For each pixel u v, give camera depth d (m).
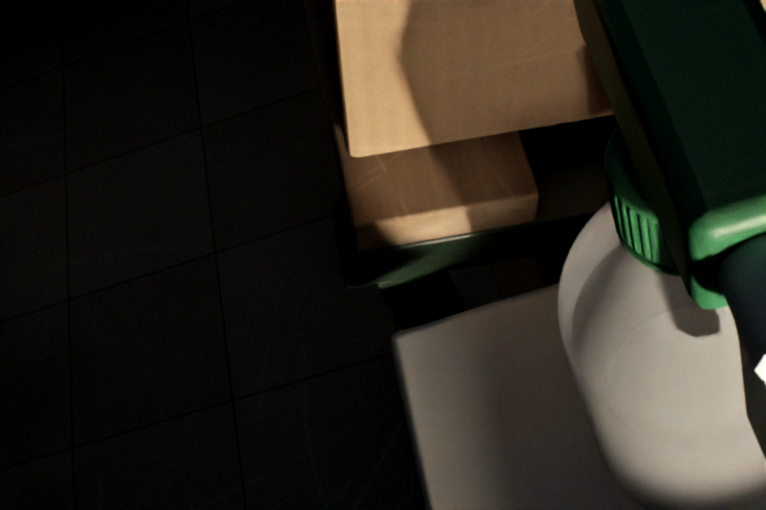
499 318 0.395
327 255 1.549
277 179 1.644
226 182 1.670
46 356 1.602
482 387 0.384
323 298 1.515
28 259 1.707
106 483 1.467
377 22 0.336
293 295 1.532
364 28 0.337
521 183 0.388
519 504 0.359
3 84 1.932
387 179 0.391
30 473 1.509
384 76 0.357
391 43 0.345
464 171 0.392
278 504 1.381
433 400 0.387
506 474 0.366
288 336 1.501
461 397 0.384
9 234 1.746
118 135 1.786
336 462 1.387
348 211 0.386
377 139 0.385
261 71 1.765
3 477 1.518
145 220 1.678
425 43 0.348
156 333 1.566
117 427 1.506
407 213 0.382
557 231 0.408
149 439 1.482
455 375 0.389
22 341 1.629
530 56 0.362
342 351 1.465
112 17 1.937
